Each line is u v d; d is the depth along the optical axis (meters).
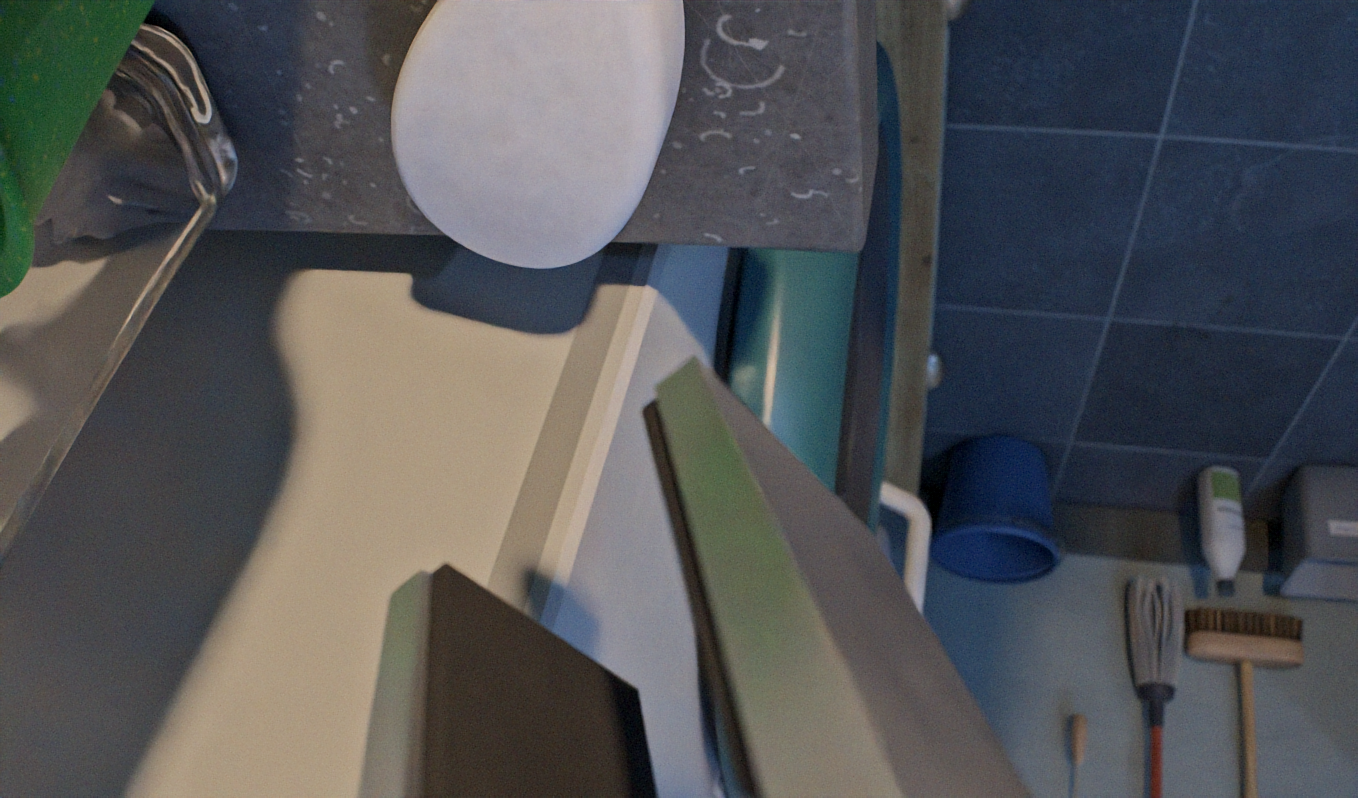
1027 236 1.436
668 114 0.182
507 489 0.254
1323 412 1.611
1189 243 1.366
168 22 0.215
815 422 0.370
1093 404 1.751
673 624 0.345
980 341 1.673
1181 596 1.856
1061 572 1.998
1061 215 1.384
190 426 0.286
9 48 0.102
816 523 0.059
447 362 0.283
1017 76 1.202
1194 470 1.856
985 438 1.911
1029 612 1.961
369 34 0.207
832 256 0.380
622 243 0.299
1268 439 1.715
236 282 0.321
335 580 0.246
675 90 0.184
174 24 0.215
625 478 0.275
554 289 0.293
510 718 0.065
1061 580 1.987
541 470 0.255
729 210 0.231
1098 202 1.345
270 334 0.303
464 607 0.069
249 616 0.244
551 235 0.204
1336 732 1.698
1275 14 1.031
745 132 0.209
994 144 1.304
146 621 0.248
